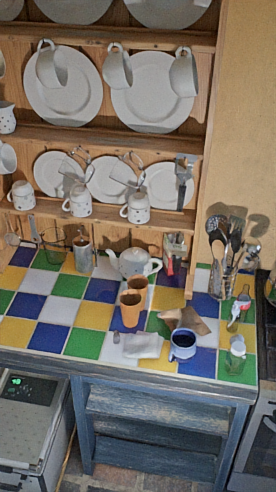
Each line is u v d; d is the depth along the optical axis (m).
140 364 1.606
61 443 2.144
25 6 1.451
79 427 1.934
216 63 1.299
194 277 1.934
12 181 1.906
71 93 1.595
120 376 1.606
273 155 1.623
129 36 1.352
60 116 1.639
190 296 1.824
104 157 1.729
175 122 1.569
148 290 1.877
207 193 1.776
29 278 1.932
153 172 1.729
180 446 2.163
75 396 1.779
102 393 1.881
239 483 1.983
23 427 1.968
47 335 1.704
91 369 1.612
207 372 1.580
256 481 1.942
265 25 1.365
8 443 1.914
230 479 1.980
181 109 1.539
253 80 1.473
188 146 1.551
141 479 2.217
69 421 2.251
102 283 1.909
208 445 2.166
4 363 1.724
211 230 1.776
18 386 2.117
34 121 1.699
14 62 1.575
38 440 1.924
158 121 1.585
